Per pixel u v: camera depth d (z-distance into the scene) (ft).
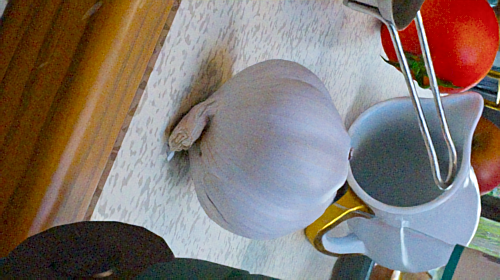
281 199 0.967
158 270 0.527
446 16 1.687
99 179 0.865
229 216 0.982
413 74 1.789
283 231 0.995
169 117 0.973
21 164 0.795
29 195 0.789
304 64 1.390
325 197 0.995
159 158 0.982
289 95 0.961
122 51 0.824
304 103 0.961
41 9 0.826
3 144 0.802
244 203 0.970
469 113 1.772
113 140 0.860
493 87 21.957
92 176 0.843
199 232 1.181
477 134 2.967
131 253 0.546
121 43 0.821
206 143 0.981
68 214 0.822
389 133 1.917
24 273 0.530
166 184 1.024
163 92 0.938
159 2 0.859
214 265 0.539
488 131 2.962
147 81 0.895
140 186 0.959
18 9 0.830
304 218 0.997
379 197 2.045
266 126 0.955
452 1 1.702
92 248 0.548
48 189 0.794
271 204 0.971
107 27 0.815
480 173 2.920
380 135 1.906
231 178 0.971
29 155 0.796
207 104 0.986
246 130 0.961
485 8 1.720
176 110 0.984
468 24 1.690
